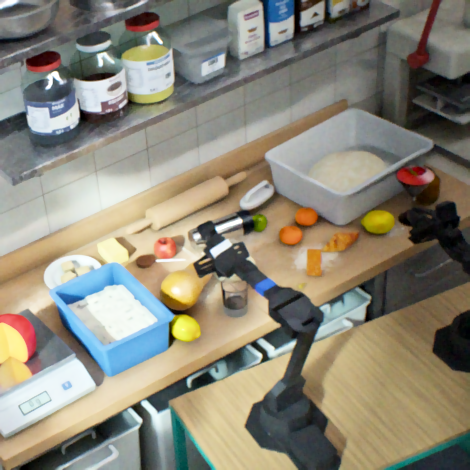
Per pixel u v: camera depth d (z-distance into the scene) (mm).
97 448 2926
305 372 2890
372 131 3509
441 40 3464
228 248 2628
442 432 2641
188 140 3476
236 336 2954
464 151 3661
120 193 3443
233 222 3269
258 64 3135
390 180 3281
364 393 2791
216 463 2684
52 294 3044
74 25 2739
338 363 2897
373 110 3853
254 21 3115
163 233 3408
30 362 2884
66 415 2817
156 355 2947
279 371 2910
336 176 3341
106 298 3063
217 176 3484
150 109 3027
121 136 2968
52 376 2853
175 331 2943
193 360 2906
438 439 2625
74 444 3249
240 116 3538
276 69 3135
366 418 2720
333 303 3401
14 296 3273
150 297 2957
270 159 3385
